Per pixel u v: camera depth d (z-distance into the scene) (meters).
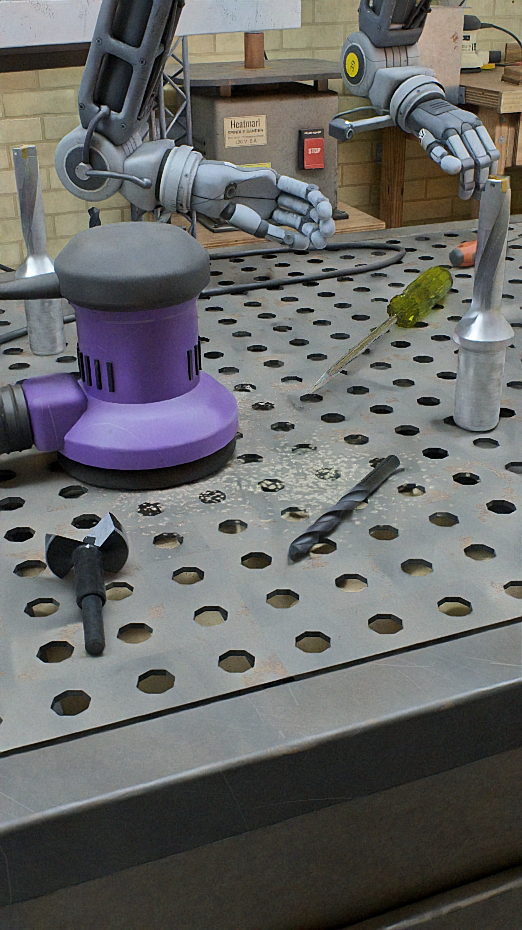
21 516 0.595
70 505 0.606
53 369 0.815
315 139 2.444
